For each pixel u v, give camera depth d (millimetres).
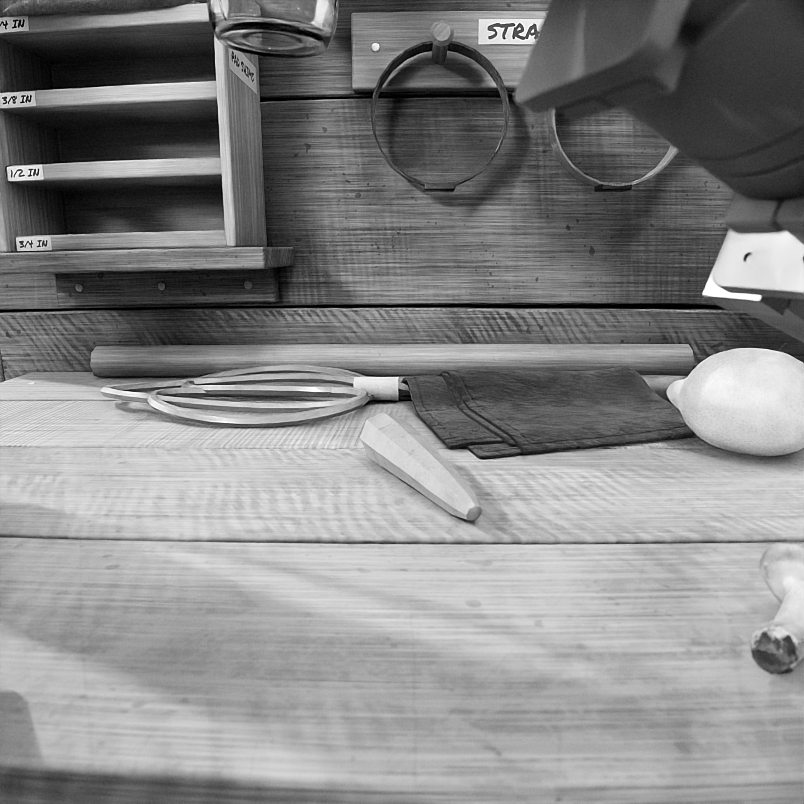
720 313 681
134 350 663
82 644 213
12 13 515
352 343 701
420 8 612
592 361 645
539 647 212
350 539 296
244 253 541
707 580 253
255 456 413
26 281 693
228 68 524
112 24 520
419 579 258
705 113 109
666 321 685
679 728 173
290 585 254
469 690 192
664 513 318
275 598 244
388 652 211
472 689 192
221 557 277
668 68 96
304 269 681
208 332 702
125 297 673
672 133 121
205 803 161
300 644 215
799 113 104
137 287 670
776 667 184
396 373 658
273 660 206
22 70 573
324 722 179
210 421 478
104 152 644
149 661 205
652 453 412
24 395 593
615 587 250
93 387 626
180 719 179
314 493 350
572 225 662
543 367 650
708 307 712
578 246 667
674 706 182
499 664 204
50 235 569
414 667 203
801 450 414
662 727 174
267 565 270
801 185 120
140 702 186
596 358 646
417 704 186
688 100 107
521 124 637
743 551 277
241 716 181
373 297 687
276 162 654
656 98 110
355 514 322
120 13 518
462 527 306
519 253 671
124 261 545
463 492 311
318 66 628
